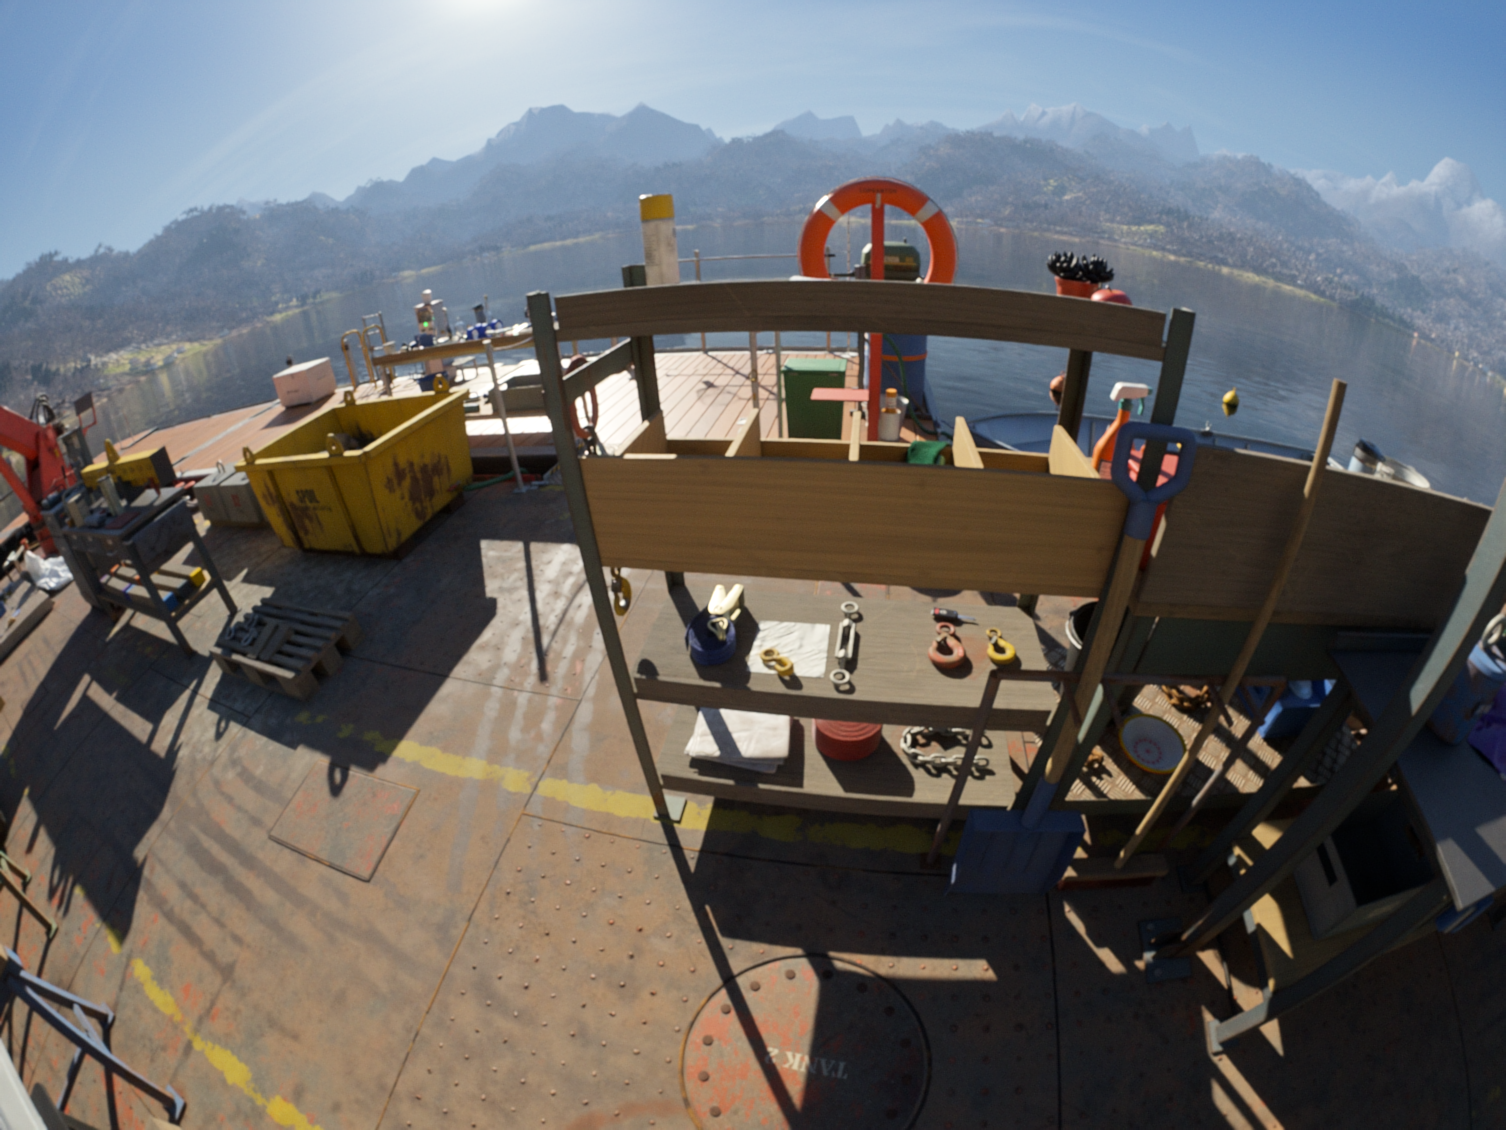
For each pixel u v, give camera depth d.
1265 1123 0.543
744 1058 0.966
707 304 0.743
